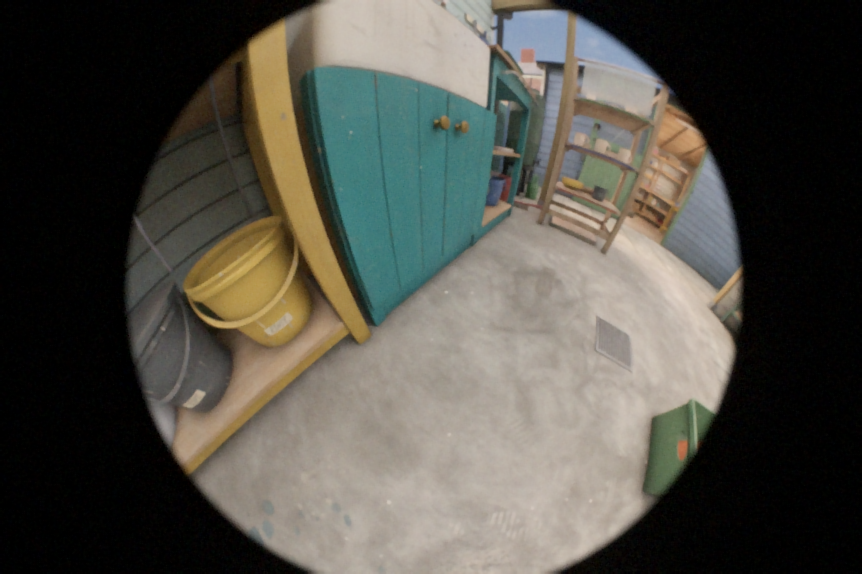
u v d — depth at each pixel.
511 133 1.336
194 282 0.181
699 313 0.479
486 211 1.020
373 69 0.159
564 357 0.453
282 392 0.360
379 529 0.159
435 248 0.575
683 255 1.116
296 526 0.115
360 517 0.174
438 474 0.263
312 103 0.140
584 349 0.464
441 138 0.347
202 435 0.123
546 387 0.395
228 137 0.231
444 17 0.125
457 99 0.302
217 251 0.252
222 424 0.167
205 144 0.178
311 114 0.152
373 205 0.314
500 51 0.263
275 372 0.290
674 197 1.809
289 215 0.204
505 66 0.344
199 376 0.159
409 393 0.403
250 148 0.294
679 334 0.416
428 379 0.431
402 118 0.247
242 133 0.262
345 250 0.338
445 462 0.283
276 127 0.122
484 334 0.529
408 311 0.593
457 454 0.296
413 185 0.367
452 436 0.327
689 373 0.265
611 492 0.140
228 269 0.171
